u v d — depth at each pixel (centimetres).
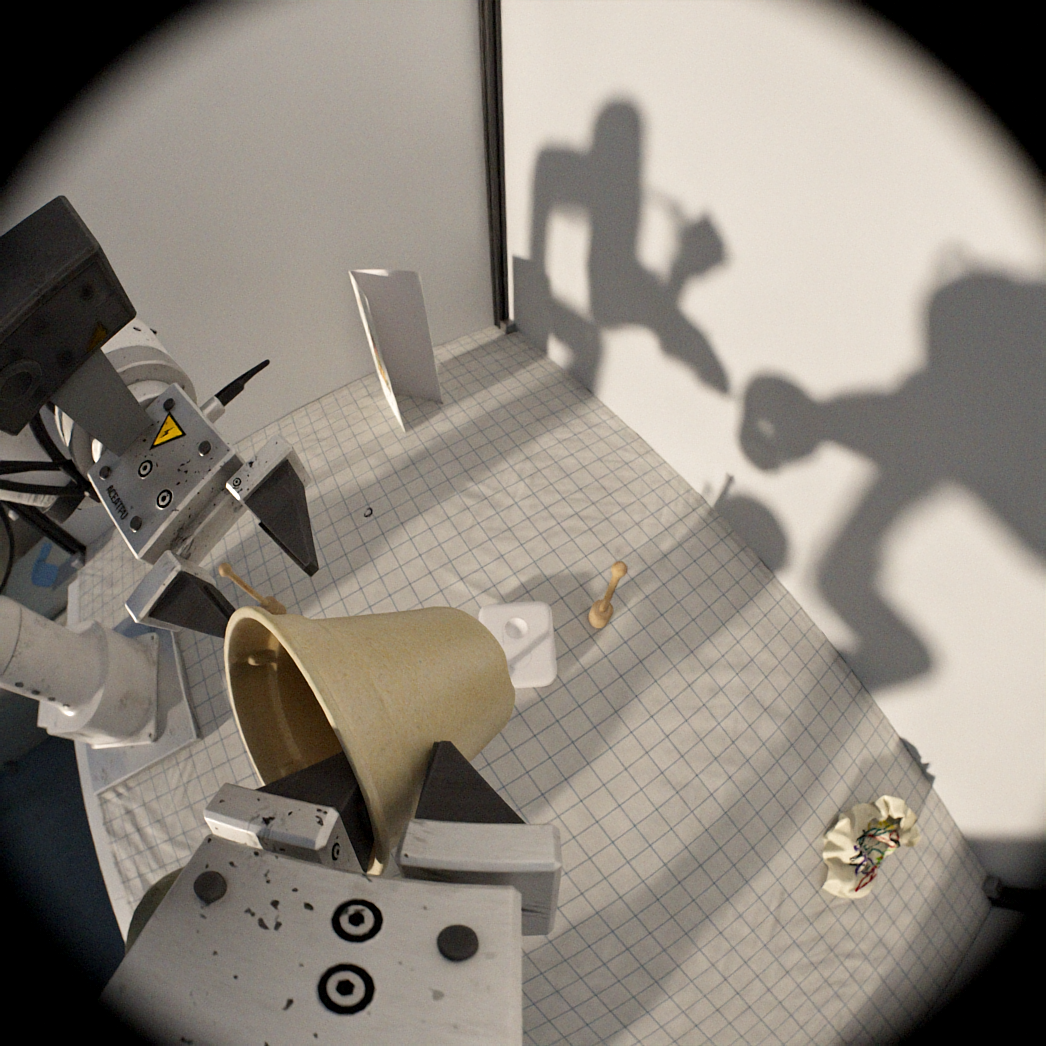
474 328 64.1
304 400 55.7
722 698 35.4
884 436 23.7
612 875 27.6
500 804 8.2
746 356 31.9
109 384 10.4
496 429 52.6
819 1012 17.2
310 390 55.1
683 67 17.9
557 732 34.4
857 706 33.7
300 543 14.9
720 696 35.5
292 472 15.6
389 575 42.2
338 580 41.9
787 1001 18.6
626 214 33.2
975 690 21.6
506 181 43.7
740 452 38.5
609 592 33.8
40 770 80.4
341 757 9.5
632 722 34.7
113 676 27.2
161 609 12.3
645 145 26.0
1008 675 18.3
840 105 12.4
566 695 36.2
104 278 7.1
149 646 35.1
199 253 31.2
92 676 25.7
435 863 6.1
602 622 38.2
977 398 15.8
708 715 34.7
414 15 21.6
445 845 6.4
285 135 26.9
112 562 42.5
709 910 25.1
